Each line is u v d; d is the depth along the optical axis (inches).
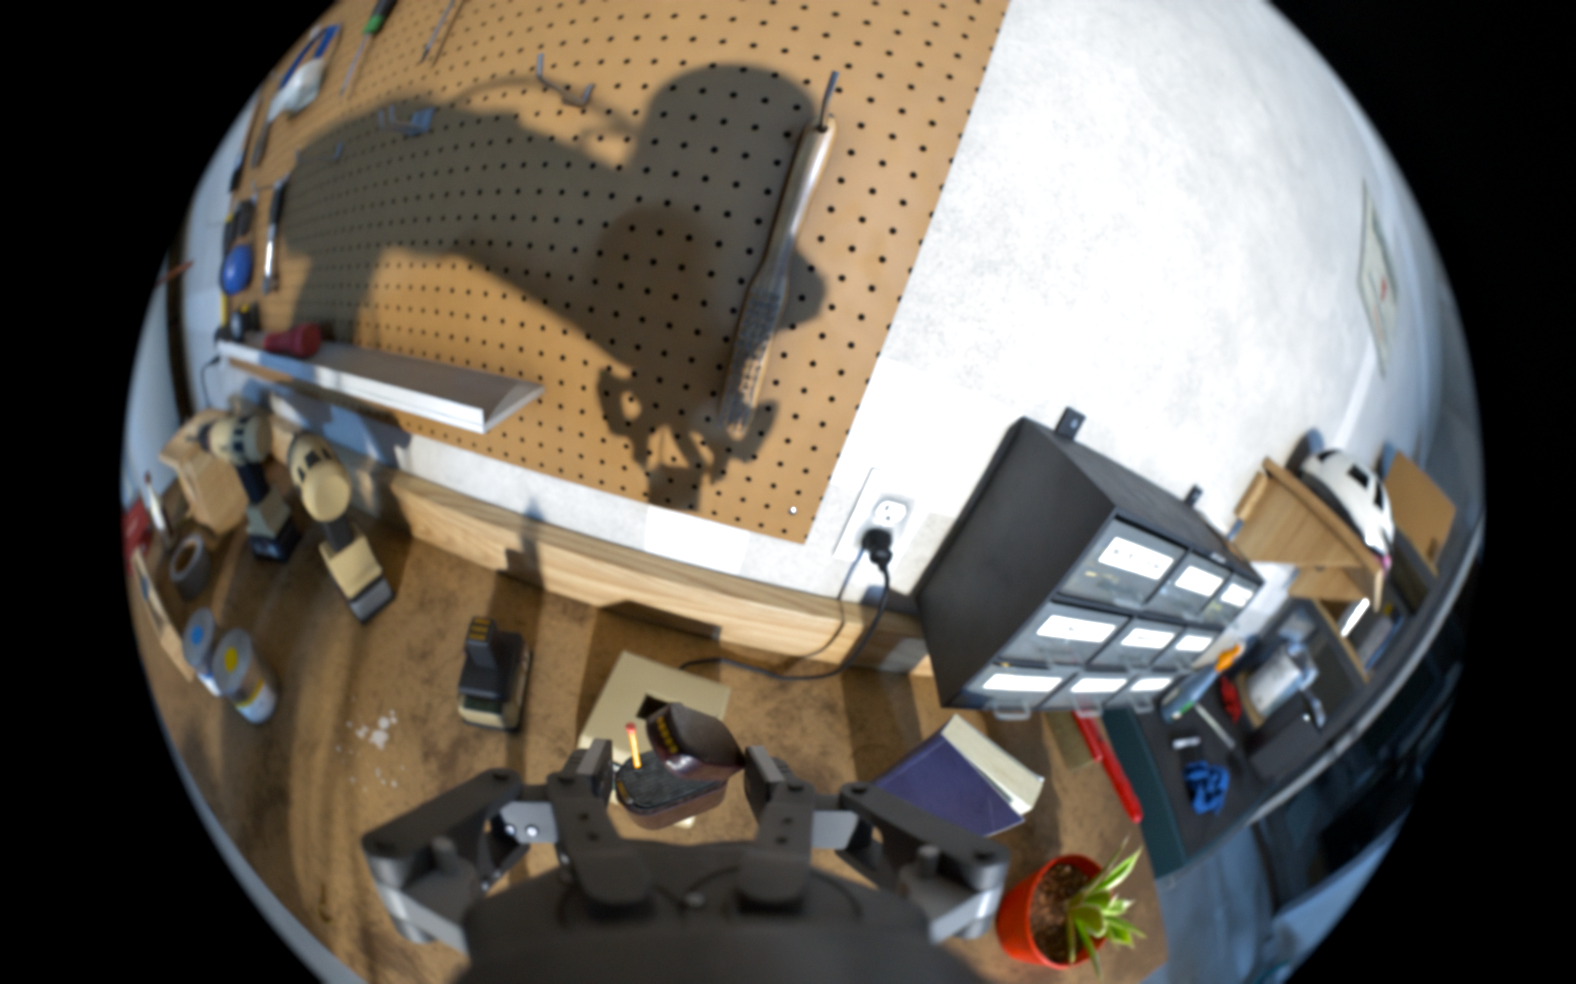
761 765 4.76
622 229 10.50
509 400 11.75
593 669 16.35
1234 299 10.52
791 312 12.18
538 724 13.17
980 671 13.37
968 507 17.32
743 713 17.18
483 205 9.27
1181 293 11.09
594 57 6.74
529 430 14.42
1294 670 20.49
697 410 14.06
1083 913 7.72
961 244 11.49
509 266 10.75
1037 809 15.46
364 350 11.28
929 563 19.16
